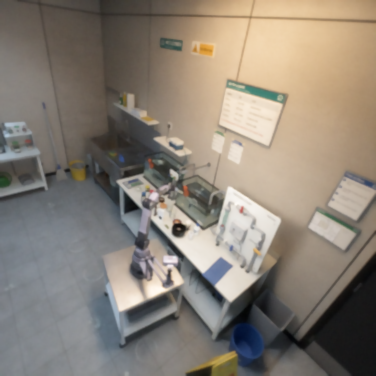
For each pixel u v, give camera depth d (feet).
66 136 13.294
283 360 6.923
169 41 8.075
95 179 13.466
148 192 9.236
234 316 7.394
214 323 7.074
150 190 8.978
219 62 6.699
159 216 7.828
